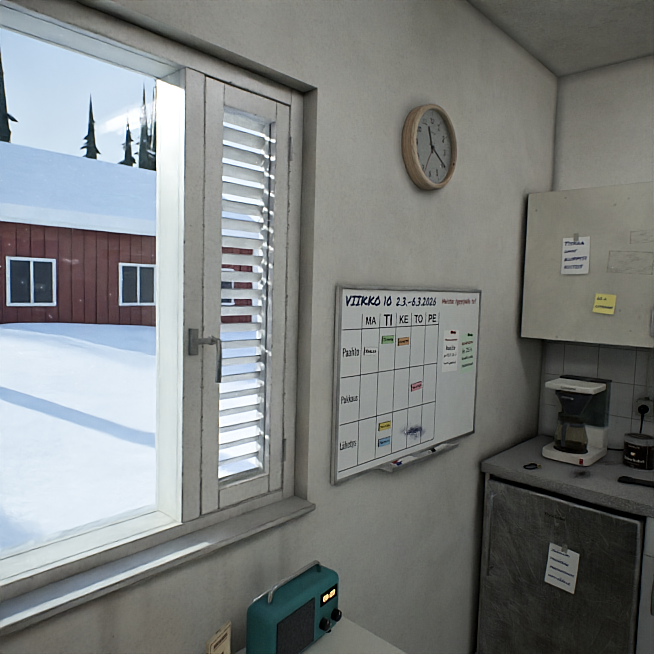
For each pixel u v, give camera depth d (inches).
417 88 66.17
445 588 80.46
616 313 81.47
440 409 74.66
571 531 75.66
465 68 74.12
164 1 41.14
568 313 86.29
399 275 66.18
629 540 70.60
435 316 71.98
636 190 79.06
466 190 76.67
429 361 71.68
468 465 83.07
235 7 45.90
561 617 77.03
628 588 70.89
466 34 73.68
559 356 99.68
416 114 63.99
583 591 74.82
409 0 63.72
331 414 58.72
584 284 84.47
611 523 72.04
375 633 67.85
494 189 82.91
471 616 87.57
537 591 79.31
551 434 101.19
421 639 76.34
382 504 66.98
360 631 52.97
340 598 62.16
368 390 62.40
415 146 63.55
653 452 82.19
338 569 61.51
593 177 94.71
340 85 56.08
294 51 51.11
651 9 73.95
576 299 85.37
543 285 88.87
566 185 97.89
